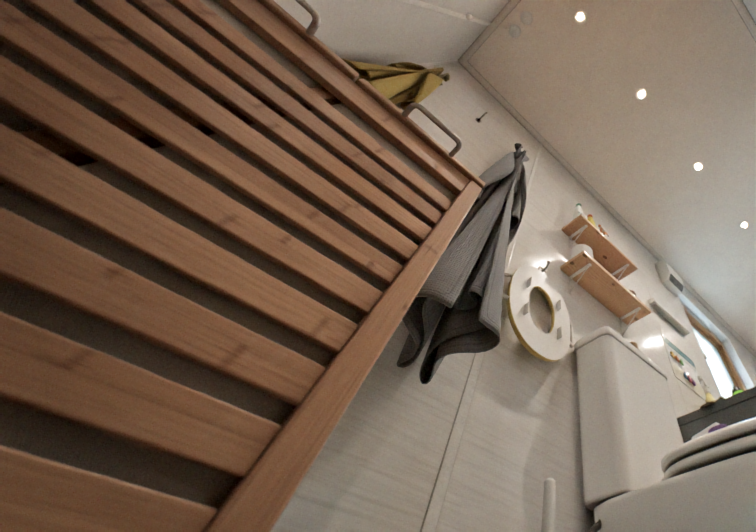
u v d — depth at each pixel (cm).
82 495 12.6
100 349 15.8
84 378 14.3
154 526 13.3
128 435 14.2
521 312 84.5
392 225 35.1
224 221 22.2
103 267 16.7
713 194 247.3
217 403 16.7
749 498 48.3
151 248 18.6
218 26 32.7
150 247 18.6
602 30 194.2
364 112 41.8
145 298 17.2
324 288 24.5
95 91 21.3
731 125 220.9
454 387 62.1
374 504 43.0
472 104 172.4
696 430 114.2
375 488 44.1
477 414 62.2
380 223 32.4
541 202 158.0
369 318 24.9
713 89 209.6
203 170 24.4
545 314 100.4
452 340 56.2
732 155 231.6
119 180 20.3
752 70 203.6
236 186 24.4
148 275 18.7
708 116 218.2
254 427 17.2
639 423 76.6
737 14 188.8
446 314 62.0
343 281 25.8
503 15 189.9
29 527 11.5
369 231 30.8
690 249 273.4
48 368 13.8
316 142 34.4
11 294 14.9
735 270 283.8
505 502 55.8
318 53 42.2
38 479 12.2
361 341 23.4
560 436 74.2
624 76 206.7
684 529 51.2
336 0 71.5
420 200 39.3
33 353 13.7
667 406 92.1
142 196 20.7
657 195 248.6
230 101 28.5
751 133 223.4
